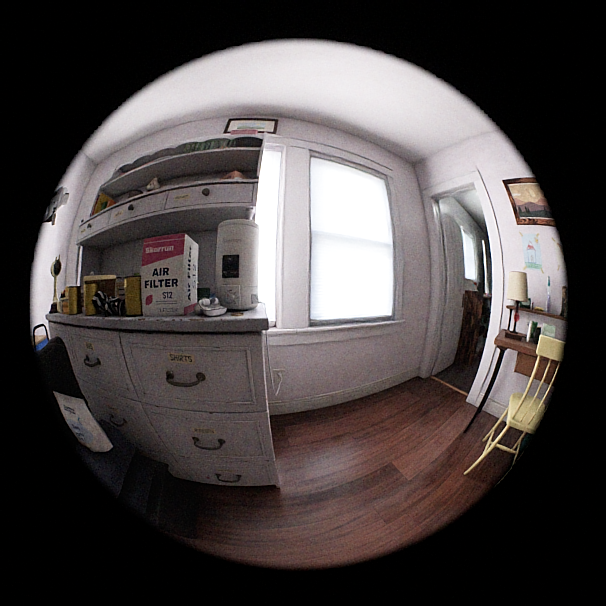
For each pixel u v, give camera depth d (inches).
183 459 13.06
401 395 48.44
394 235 47.89
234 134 23.78
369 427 36.19
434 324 53.89
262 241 38.77
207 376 13.39
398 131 30.78
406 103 14.48
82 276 14.76
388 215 47.19
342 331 45.28
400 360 54.96
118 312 10.81
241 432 14.85
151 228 21.90
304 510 13.11
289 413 44.73
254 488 17.95
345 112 28.31
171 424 12.54
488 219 24.09
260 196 36.99
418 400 43.12
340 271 44.81
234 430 14.61
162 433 12.17
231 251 15.21
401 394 49.03
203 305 13.36
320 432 36.46
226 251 15.21
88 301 8.55
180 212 19.34
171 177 24.50
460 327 59.17
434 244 51.07
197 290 18.35
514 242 16.09
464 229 64.60
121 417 10.08
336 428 37.60
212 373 13.49
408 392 49.25
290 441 33.23
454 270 52.47
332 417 42.46
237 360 13.99
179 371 12.61
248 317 13.48
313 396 46.26
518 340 13.14
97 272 20.74
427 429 28.79
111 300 11.14
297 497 16.51
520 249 14.20
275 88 17.85
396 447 26.49
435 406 37.09
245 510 11.73
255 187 21.24
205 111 21.66
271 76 11.91
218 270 15.79
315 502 15.08
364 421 39.05
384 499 12.47
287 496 16.70
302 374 44.78
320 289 43.89
